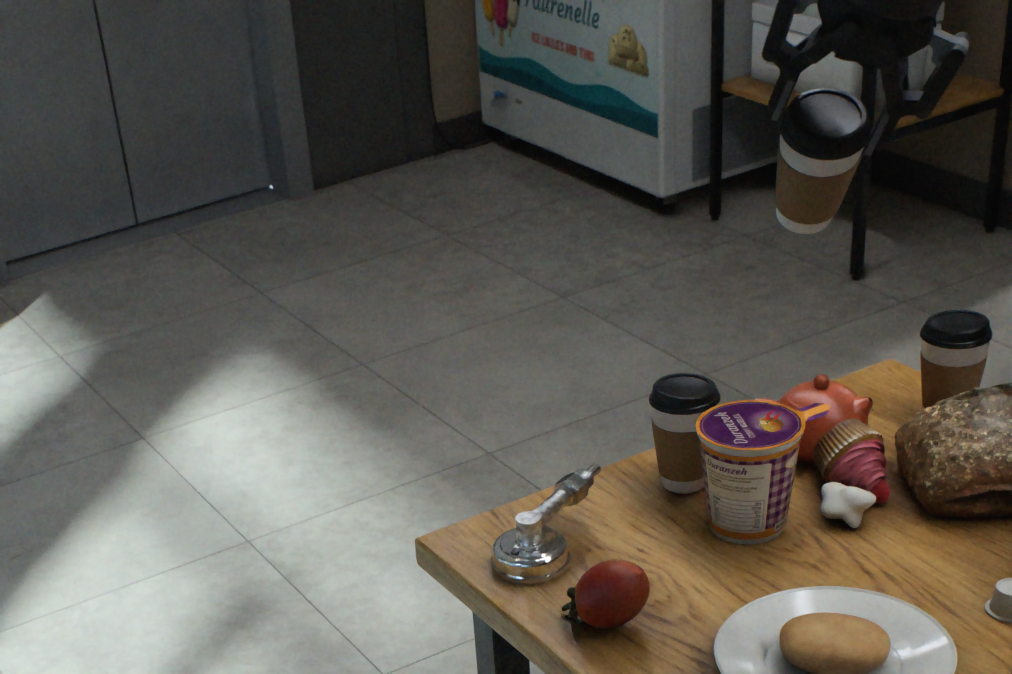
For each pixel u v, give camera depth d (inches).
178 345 172.22
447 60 205.79
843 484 61.29
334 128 203.06
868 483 60.47
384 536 136.10
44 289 189.35
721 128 176.95
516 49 196.62
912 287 162.99
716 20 170.22
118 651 126.82
